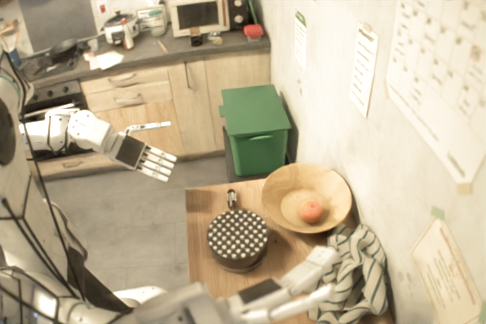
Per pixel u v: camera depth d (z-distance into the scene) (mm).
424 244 534
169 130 2108
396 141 613
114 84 1803
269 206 881
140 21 1849
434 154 486
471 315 379
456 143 420
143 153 835
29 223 479
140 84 1840
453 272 440
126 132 831
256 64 1882
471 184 394
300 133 1416
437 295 483
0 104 409
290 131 1614
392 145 632
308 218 855
